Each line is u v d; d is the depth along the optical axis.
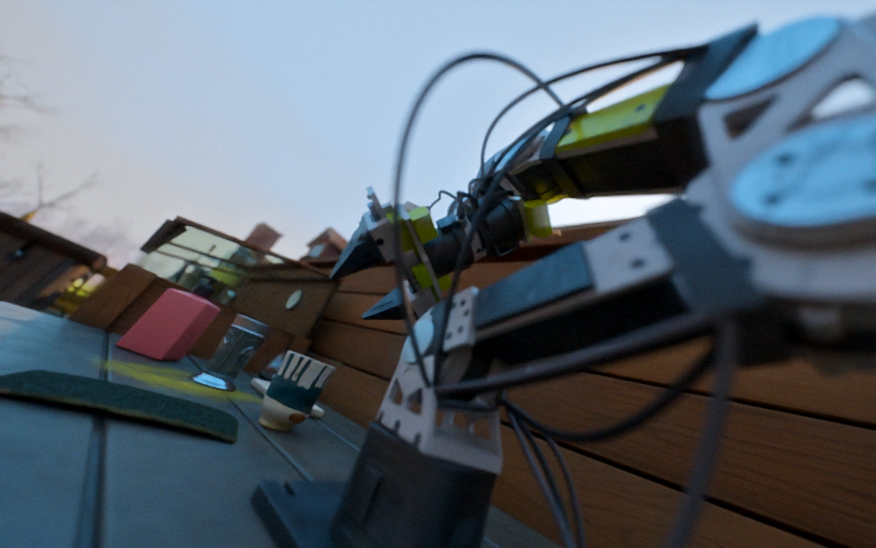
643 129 0.166
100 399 0.229
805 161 0.088
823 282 0.078
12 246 2.423
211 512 0.163
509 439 0.520
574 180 0.256
